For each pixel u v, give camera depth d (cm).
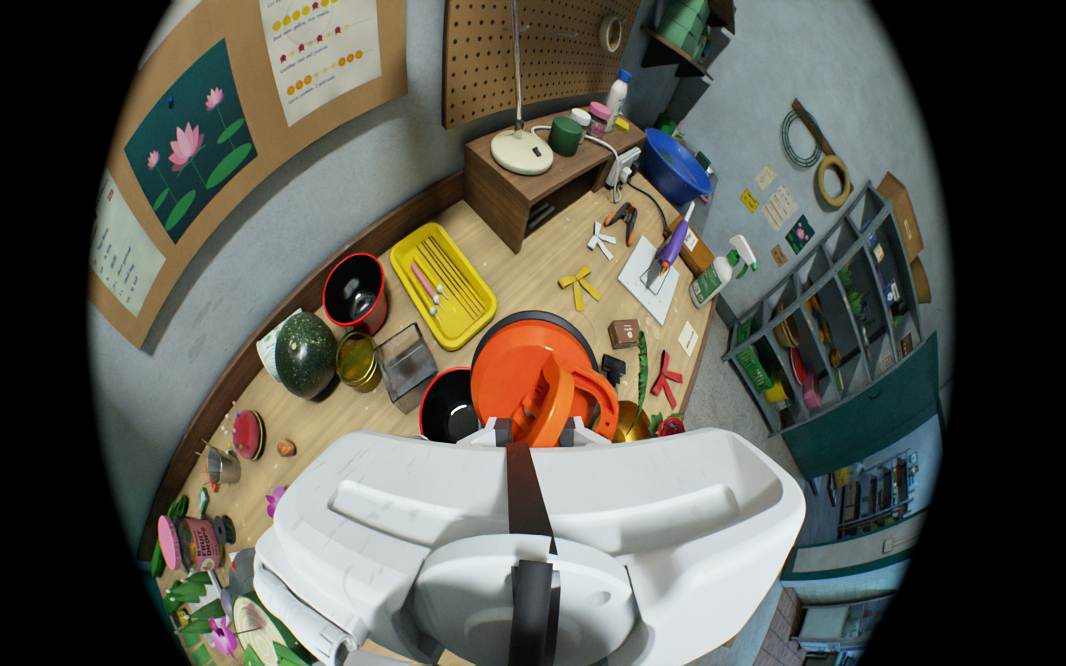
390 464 8.5
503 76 40.2
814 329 90.7
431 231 50.9
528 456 8.9
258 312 28.0
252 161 15.9
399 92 29.0
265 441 27.4
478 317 46.4
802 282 110.2
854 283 65.1
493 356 18.8
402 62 25.7
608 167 64.7
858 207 46.5
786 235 110.5
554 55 44.2
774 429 141.4
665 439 9.4
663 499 6.3
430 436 31.6
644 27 54.9
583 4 36.1
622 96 53.3
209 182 11.0
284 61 12.3
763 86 76.1
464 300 47.2
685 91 123.5
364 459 8.5
